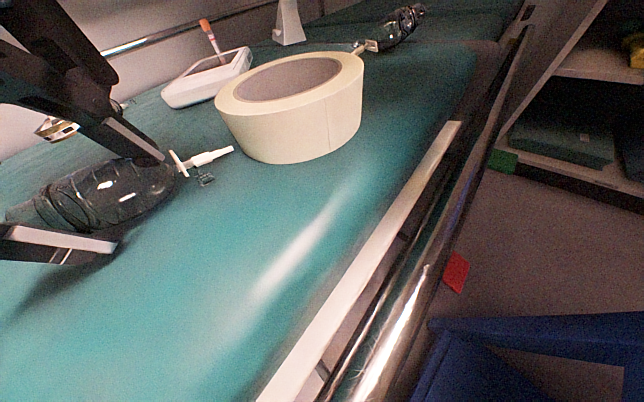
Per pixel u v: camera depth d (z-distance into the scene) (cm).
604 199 58.1
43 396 5.9
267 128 9.5
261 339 6.7
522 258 53.7
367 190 9.9
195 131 18.0
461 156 16.6
